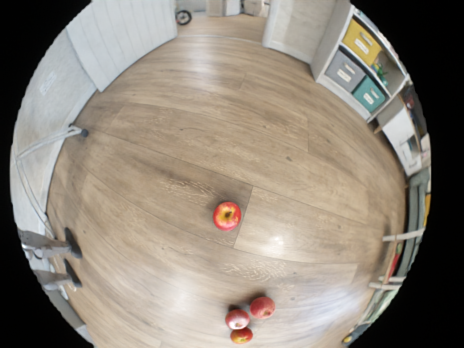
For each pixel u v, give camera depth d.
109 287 0.258
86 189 0.374
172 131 0.450
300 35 0.493
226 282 0.310
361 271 0.264
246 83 0.540
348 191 0.395
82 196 0.363
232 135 0.447
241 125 0.461
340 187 0.400
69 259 0.248
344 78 0.446
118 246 0.323
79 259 0.268
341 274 0.285
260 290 0.299
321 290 0.275
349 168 0.427
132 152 0.424
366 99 0.429
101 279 0.263
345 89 0.512
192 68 0.579
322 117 0.504
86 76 0.420
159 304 0.268
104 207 0.359
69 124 0.445
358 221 0.353
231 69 0.577
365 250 0.301
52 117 0.270
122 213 0.359
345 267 0.293
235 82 0.539
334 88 0.568
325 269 0.305
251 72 0.575
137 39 0.508
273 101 0.508
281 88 0.544
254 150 0.433
